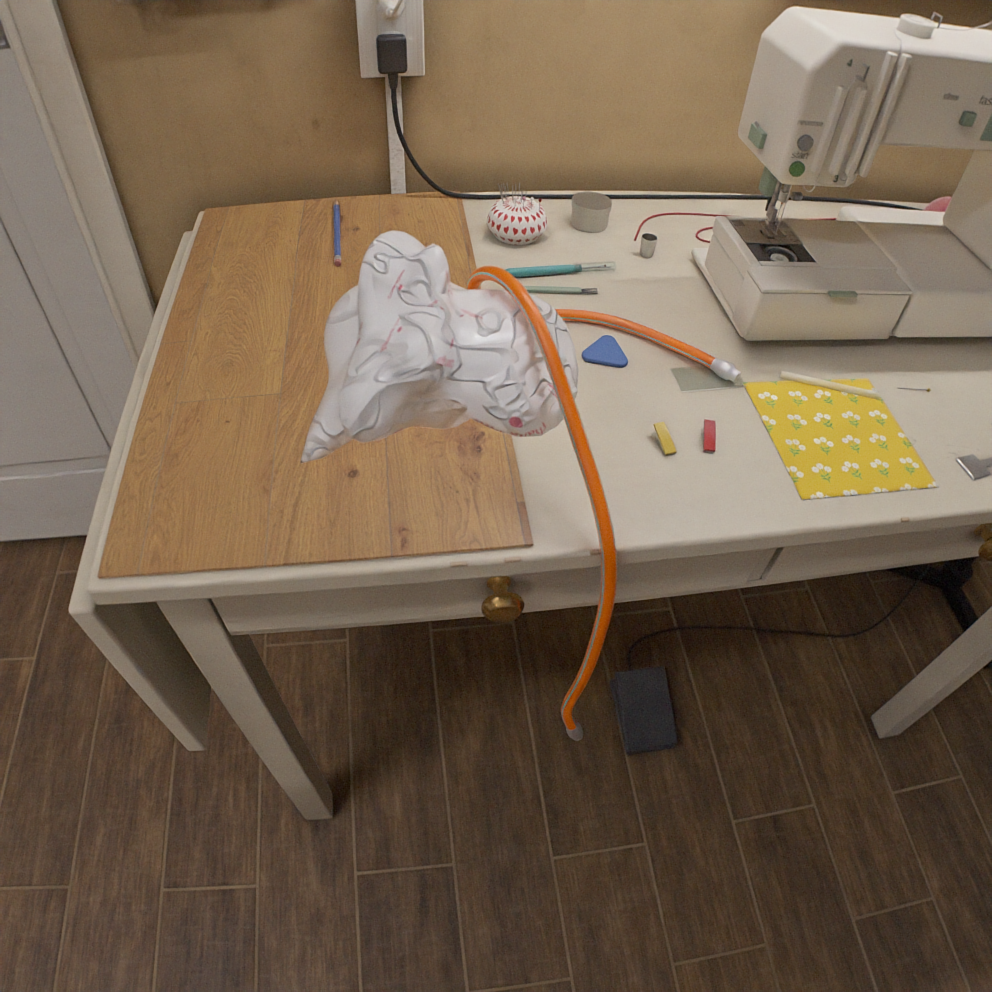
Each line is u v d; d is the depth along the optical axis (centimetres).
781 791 110.8
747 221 68.9
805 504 54.5
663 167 87.5
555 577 58.6
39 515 132.1
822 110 51.6
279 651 125.5
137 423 57.6
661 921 97.9
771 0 71.7
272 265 73.2
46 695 116.9
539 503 53.8
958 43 50.5
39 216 86.4
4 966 88.7
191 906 96.6
